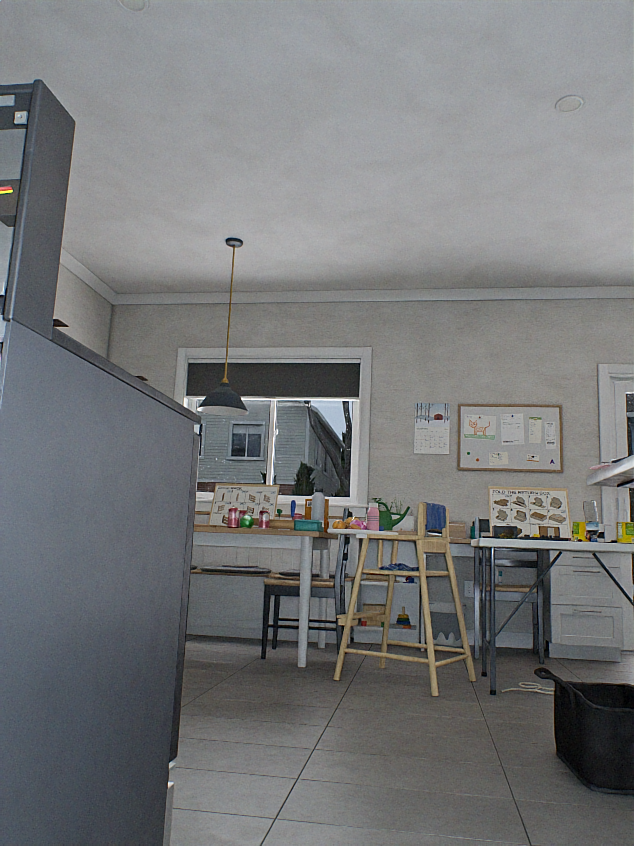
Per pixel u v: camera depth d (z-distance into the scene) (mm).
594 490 5110
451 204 4156
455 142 3526
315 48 2902
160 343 5839
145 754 1136
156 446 1163
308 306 5702
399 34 2803
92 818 955
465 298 5508
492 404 5319
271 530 3939
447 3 2634
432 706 2988
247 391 5668
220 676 3459
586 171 3740
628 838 1663
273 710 2796
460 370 5419
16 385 763
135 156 3779
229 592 4946
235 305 5800
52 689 847
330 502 5485
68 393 874
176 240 4815
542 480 5178
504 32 2769
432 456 5331
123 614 1045
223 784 1916
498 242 4637
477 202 4120
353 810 1767
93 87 3214
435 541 3601
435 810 1790
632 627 4977
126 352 5871
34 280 795
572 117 3286
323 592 4069
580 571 4525
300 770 2064
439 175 3841
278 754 2212
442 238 4613
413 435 5382
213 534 4041
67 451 874
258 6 2688
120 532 1030
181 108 3342
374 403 5473
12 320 754
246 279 5473
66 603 877
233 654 4158
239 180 3983
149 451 1134
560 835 1663
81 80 3168
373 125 3413
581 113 3253
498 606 5064
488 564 4476
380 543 3745
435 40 2828
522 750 2373
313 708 2859
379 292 5583
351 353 5561
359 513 5322
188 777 1961
